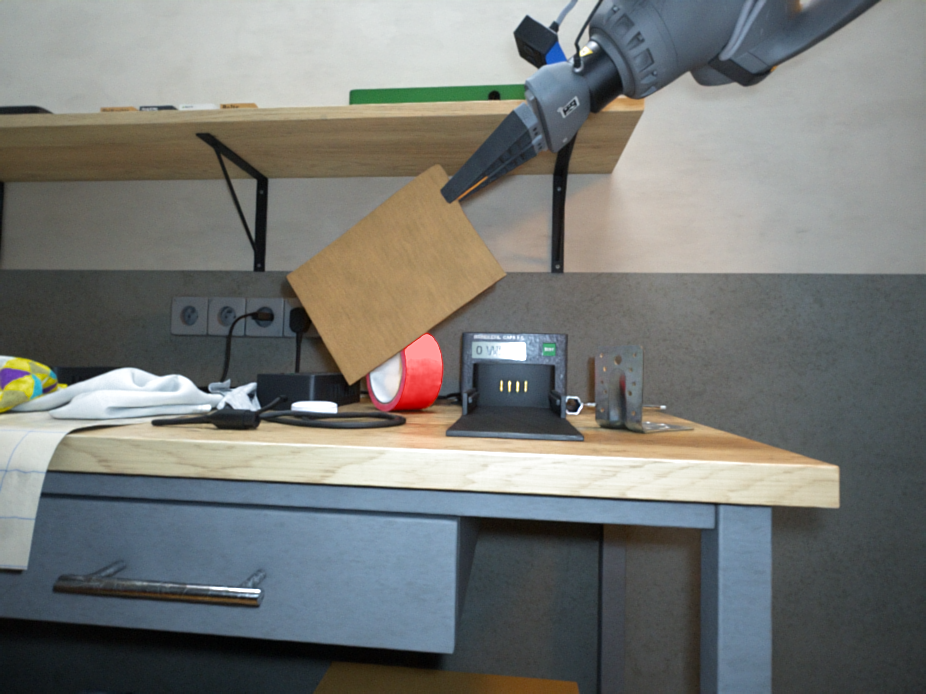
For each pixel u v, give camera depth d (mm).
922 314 901
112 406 516
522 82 989
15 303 1081
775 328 925
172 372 1040
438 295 542
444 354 985
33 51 1099
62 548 444
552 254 964
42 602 444
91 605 440
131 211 1062
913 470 893
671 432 528
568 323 963
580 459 373
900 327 904
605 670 863
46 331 1072
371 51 1022
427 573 412
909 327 903
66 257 1073
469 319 982
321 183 1022
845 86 928
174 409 565
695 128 953
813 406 914
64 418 509
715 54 477
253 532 427
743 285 934
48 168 1003
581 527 947
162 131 828
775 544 912
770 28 456
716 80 503
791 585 907
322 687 764
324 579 420
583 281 963
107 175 1034
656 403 941
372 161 930
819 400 913
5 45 1107
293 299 965
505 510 412
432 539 412
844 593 897
